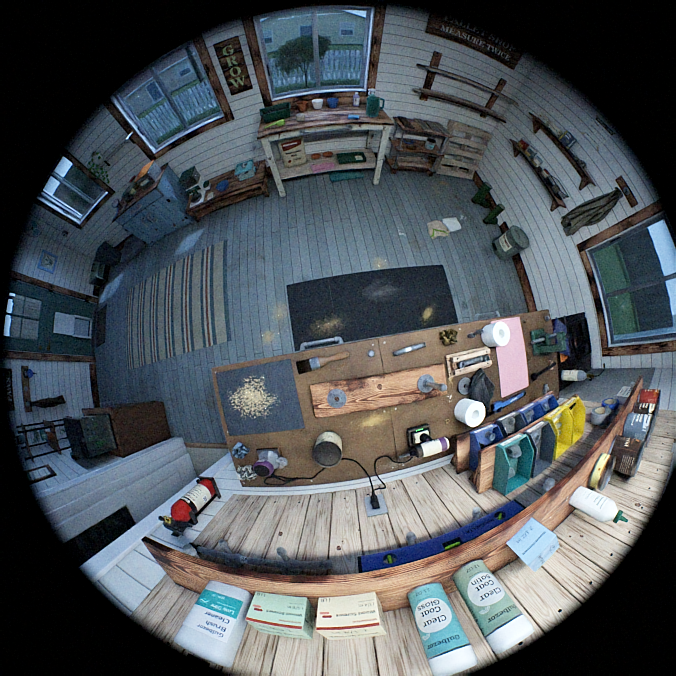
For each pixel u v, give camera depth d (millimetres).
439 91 792
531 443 449
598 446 209
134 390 1628
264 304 1743
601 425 387
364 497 644
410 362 859
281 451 817
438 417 846
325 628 104
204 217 1796
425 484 647
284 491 772
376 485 722
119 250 1726
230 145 1228
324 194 1842
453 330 859
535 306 1689
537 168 882
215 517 512
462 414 778
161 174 1003
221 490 748
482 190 1641
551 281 1382
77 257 1055
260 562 296
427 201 1875
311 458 819
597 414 409
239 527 479
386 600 175
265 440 818
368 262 1795
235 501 644
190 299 1722
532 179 1076
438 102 941
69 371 1041
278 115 937
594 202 505
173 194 1301
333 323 1743
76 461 483
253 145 1338
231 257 1766
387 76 702
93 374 1533
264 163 1579
